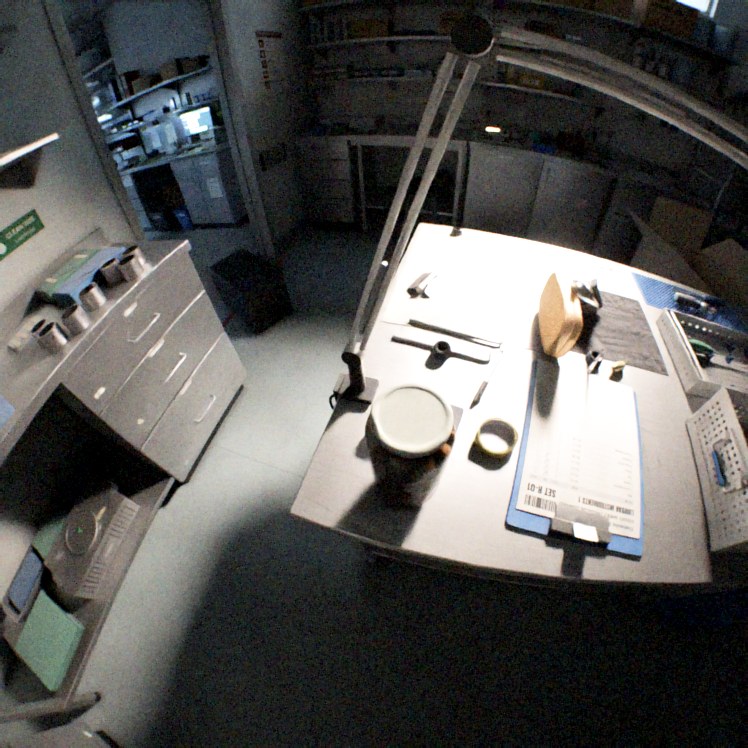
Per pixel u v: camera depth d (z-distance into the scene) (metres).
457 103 0.189
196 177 2.615
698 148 1.609
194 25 1.833
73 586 0.711
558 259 0.814
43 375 0.587
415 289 0.714
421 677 0.832
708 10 0.856
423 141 0.222
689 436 0.440
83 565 0.770
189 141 2.904
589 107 1.824
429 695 0.785
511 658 0.848
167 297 0.987
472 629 0.938
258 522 1.229
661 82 0.122
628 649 0.779
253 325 1.921
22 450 0.837
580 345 0.593
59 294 0.744
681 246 1.615
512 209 2.222
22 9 0.339
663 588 0.718
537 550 0.359
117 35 1.835
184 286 1.056
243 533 1.194
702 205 1.532
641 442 0.445
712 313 0.643
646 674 0.692
